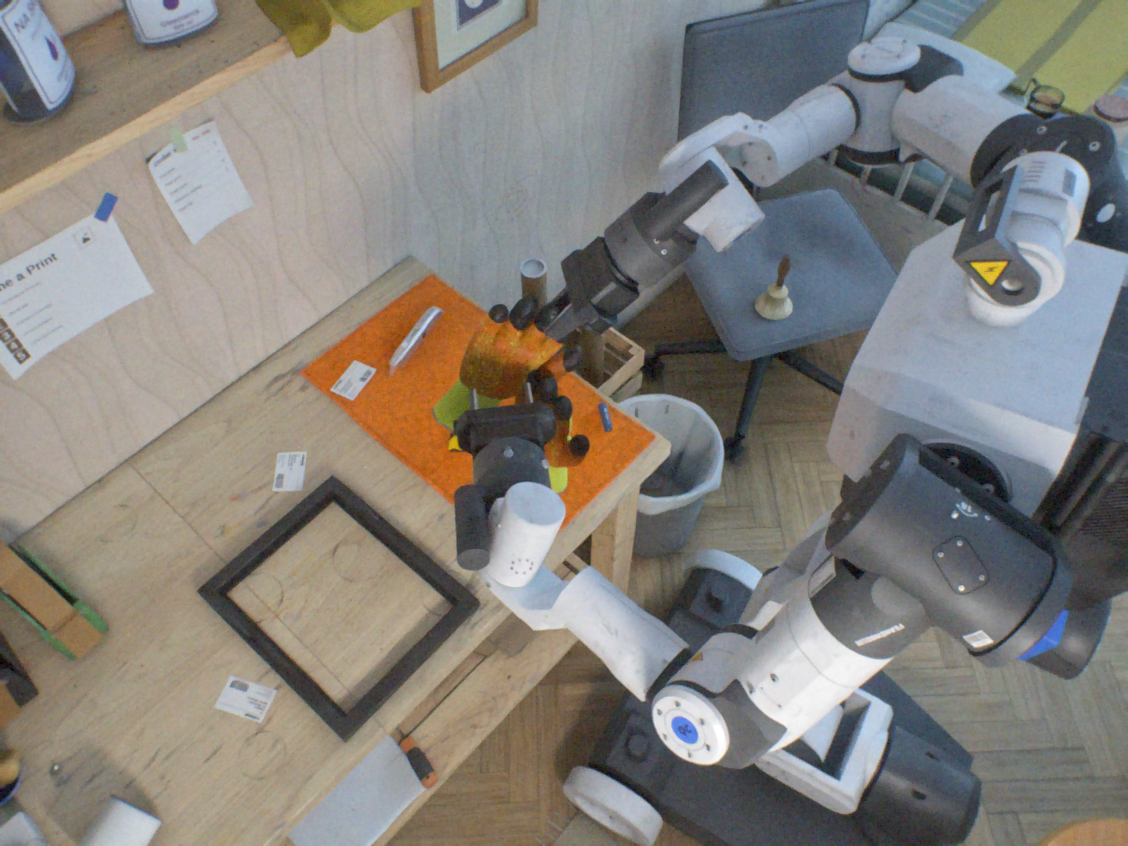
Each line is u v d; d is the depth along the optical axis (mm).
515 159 1749
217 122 1207
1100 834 1262
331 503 1382
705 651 873
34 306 1158
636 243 1023
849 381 787
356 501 1360
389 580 1310
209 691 1224
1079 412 694
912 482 654
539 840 1815
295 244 1441
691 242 1033
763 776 1719
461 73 1502
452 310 1587
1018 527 694
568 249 2100
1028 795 1856
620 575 1813
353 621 1277
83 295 1202
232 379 1509
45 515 1375
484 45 1474
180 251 1282
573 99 1779
